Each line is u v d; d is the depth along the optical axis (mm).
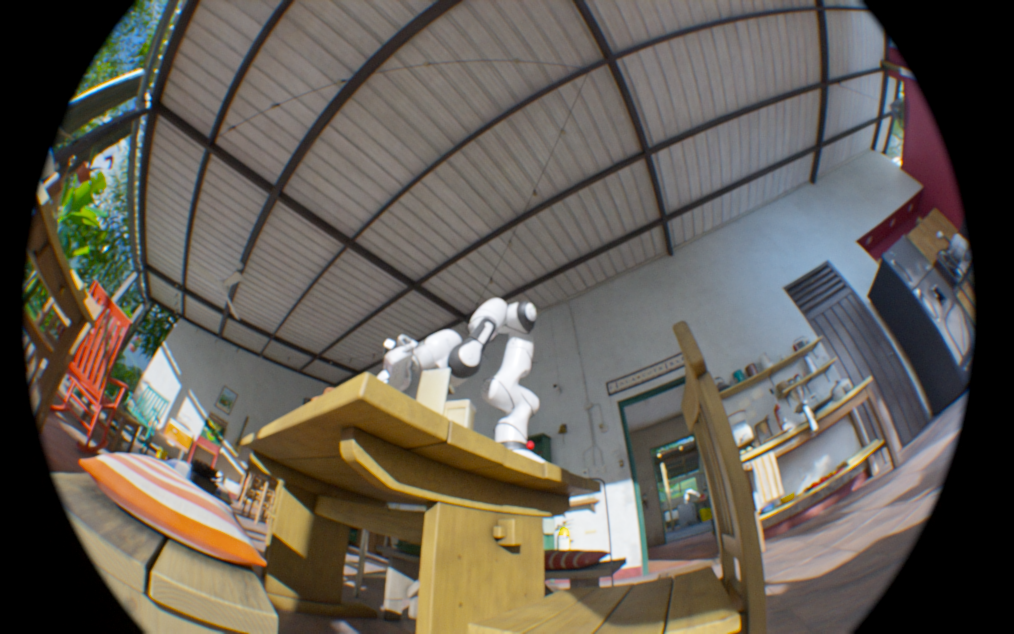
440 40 1580
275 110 1661
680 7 1152
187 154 1524
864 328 1312
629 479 2494
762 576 117
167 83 752
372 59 1516
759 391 2073
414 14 1339
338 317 4479
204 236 2467
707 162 2616
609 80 1947
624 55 1627
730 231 3363
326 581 754
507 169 2738
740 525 178
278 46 1169
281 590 558
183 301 3200
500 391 981
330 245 3206
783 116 1814
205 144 1491
